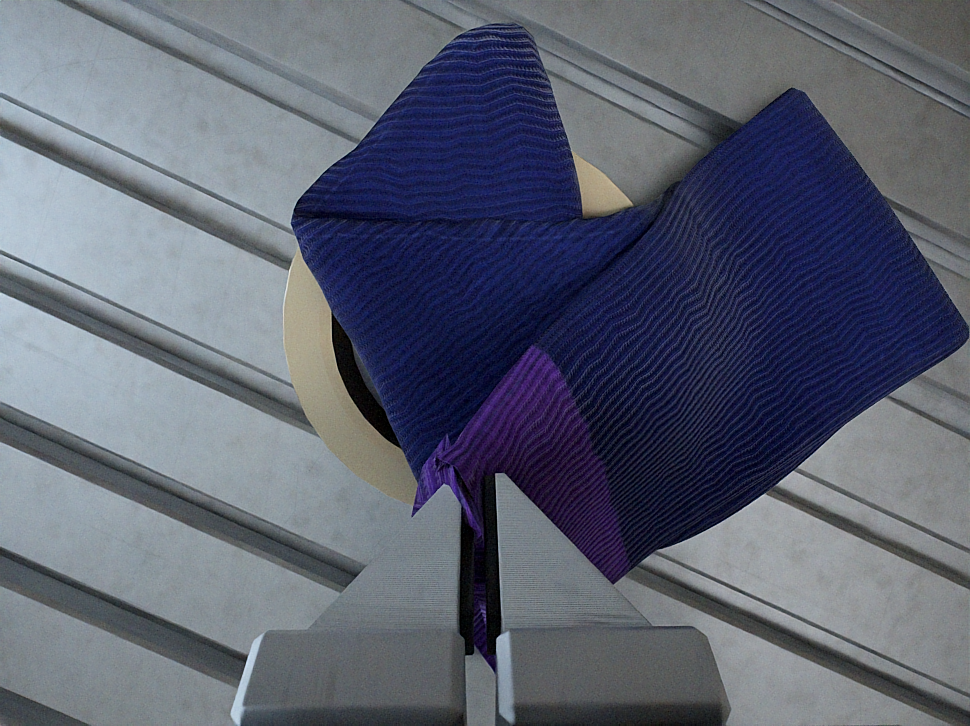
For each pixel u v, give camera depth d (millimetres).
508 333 153
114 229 179
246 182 178
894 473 188
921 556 203
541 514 104
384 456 161
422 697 72
